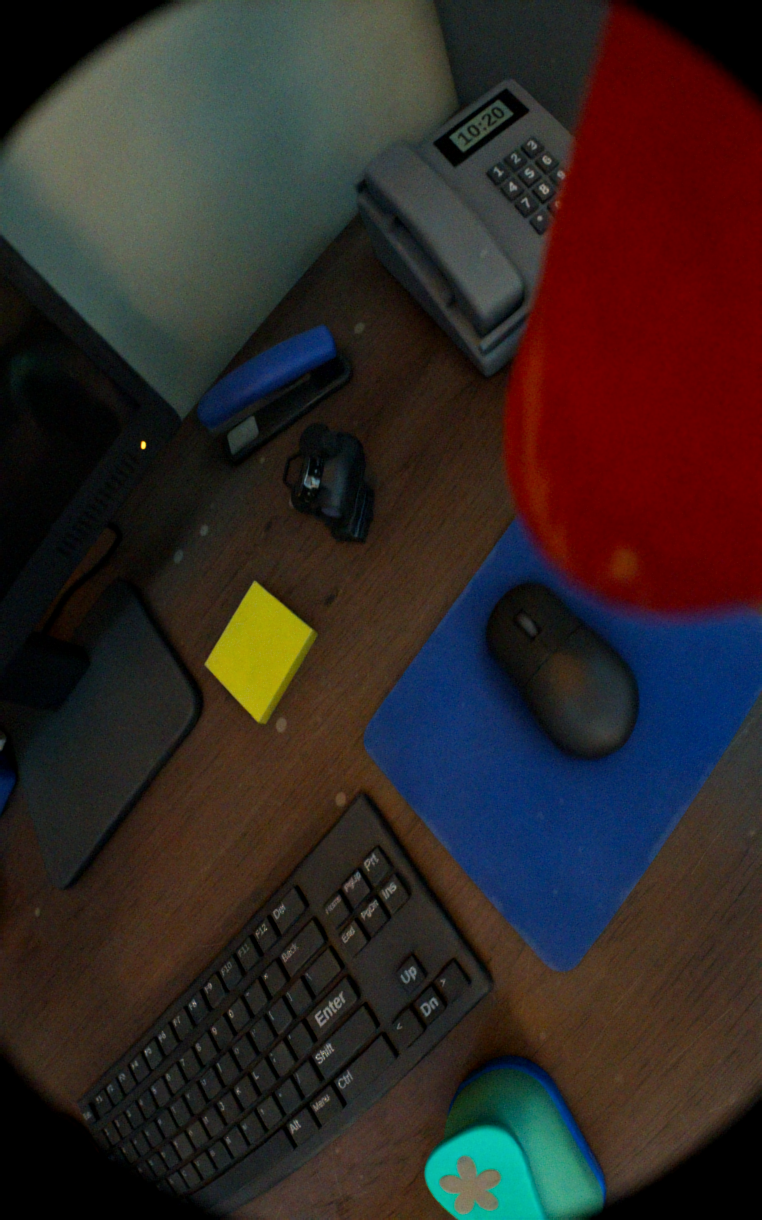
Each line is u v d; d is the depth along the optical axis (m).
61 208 0.390
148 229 0.453
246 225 0.518
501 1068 0.260
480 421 0.405
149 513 0.512
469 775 0.326
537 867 0.296
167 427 0.342
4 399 0.257
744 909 0.255
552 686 0.290
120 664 0.447
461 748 0.332
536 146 0.402
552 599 0.312
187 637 0.446
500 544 0.364
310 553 0.425
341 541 0.418
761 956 0.244
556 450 0.058
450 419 0.416
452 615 0.361
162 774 0.413
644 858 0.278
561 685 0.287
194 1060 0.315
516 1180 0.195
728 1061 0.233
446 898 0.312
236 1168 0.283
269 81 0.445
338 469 0.369
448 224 0.373
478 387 0.415
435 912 0.300
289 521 0.443
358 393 0.459
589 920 0.278
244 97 0.440
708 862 0.269
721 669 0.292
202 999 0.326
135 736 0.417
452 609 0.363
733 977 0.246
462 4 0.470
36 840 0.443
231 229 0.510
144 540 0.502
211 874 0.372
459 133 0.419
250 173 0.489
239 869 0.365
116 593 0.475
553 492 0.063
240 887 0.361
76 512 0.326
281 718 0.390
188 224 0.477
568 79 0.460
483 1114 0.233
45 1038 0.379
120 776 0.411
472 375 0.421
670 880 0.273
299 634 0.394
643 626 0.315
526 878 0.297
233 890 0.362
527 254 0.399
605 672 0.281
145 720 0.418
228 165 0.469
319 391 0.465
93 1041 0.364
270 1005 0.316
